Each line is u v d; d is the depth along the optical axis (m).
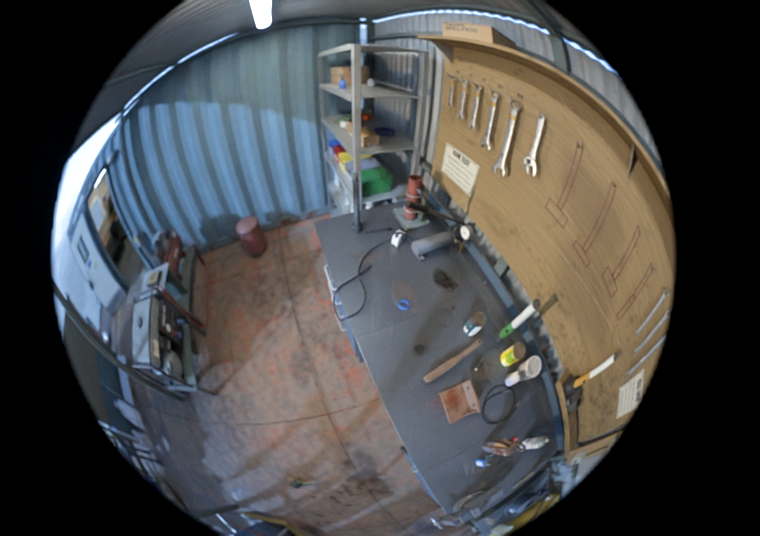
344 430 1.253
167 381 0.977
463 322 0.872
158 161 1.183
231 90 1.175
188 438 0.812
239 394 1.351
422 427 0.605
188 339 1.295
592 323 0.361
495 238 0.875
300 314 1.864
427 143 1.265
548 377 0.587
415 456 0.521
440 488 0.374
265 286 2.028
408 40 0.828
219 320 1.769
